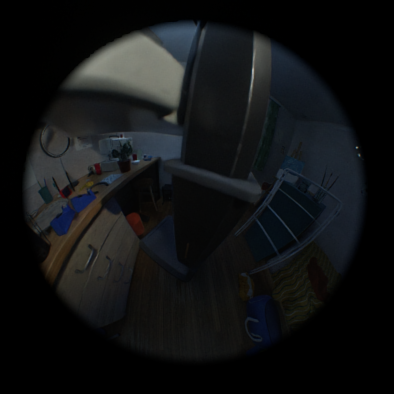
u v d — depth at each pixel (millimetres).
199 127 108
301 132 692
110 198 315
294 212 411
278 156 1207
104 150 408
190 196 146
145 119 98
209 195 127
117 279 253
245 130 84
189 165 147
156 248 544
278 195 591
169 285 466
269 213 677
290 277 238
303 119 519
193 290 456
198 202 144
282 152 1148
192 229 191
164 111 76
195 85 72
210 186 117
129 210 1051
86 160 401
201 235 185
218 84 61
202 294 428
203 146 120
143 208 1196
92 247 170
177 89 60
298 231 342
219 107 81
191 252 272
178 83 55
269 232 630
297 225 363
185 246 267
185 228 204
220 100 74
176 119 138
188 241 234
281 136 963
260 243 706
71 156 232
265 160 1177
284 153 1159
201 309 311
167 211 1243
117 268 294
